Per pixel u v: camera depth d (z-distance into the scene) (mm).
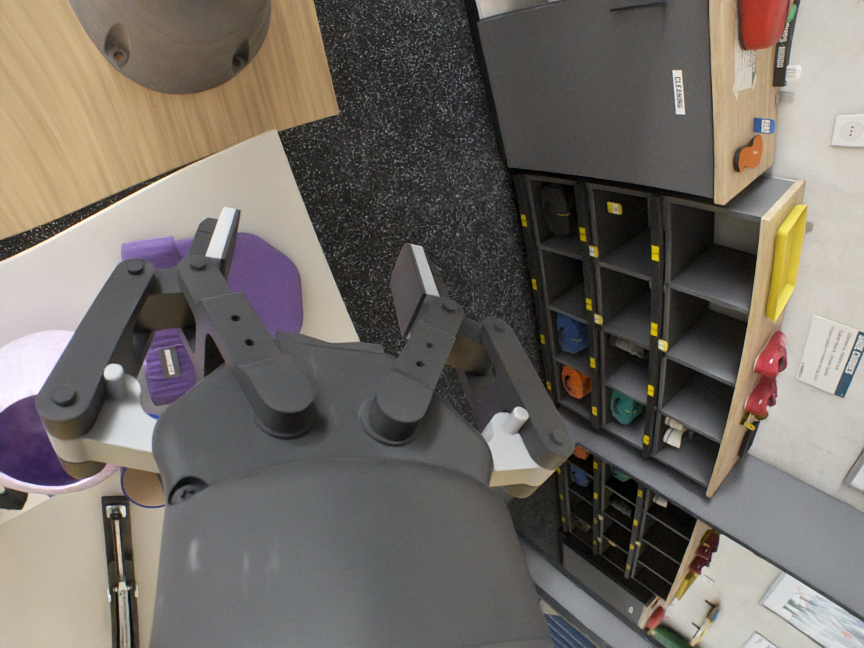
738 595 1305
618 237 1576
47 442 419
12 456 376
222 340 99
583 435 2174
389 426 101
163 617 53
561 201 1596
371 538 58
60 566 486
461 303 1781
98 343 87
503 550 70
